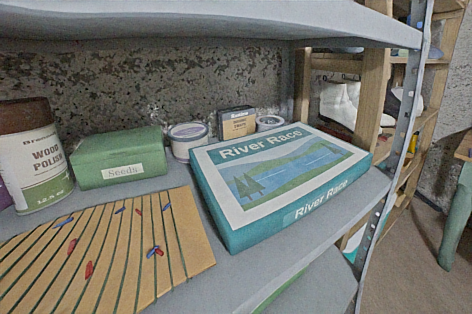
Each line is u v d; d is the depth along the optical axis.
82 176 0.306
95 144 0.347
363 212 0.292
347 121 0.641
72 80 0.399
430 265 0.888
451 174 1.116
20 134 0.245
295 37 0.565
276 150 0.423
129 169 0.353
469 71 1.001
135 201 0.289
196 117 0.597
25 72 0.352
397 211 1.089
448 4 0.802
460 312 0.774
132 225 0.239
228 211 0.245
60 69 0.384
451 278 0.858
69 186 0.304
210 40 0.540
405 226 1.079
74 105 0.410
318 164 0.359
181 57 0.540
